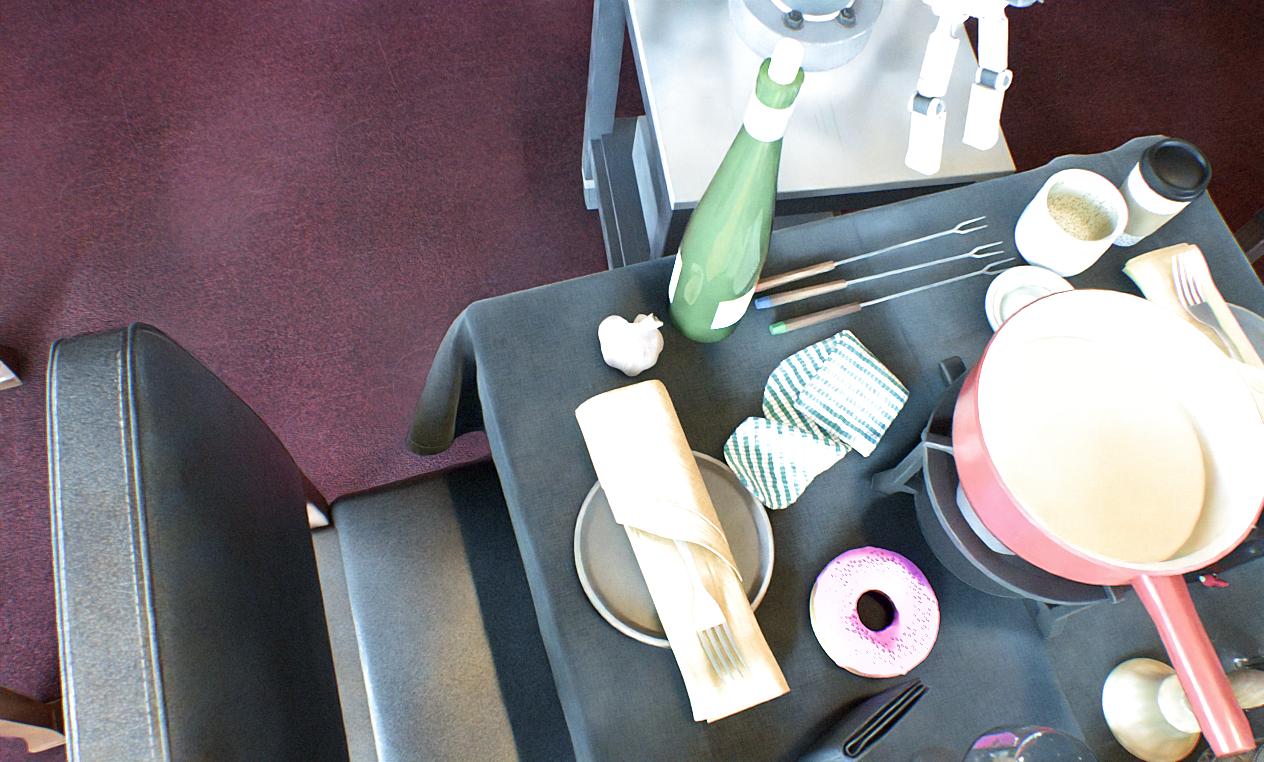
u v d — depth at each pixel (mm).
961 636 869
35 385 1658
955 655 862
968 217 1037
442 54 1989
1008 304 991
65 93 1878
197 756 629
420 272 1801
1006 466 759
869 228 1021
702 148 1118
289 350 1721
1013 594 867
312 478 1640
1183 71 2145
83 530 659
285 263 1784
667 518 839
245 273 1769
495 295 1796
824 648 839
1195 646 664
